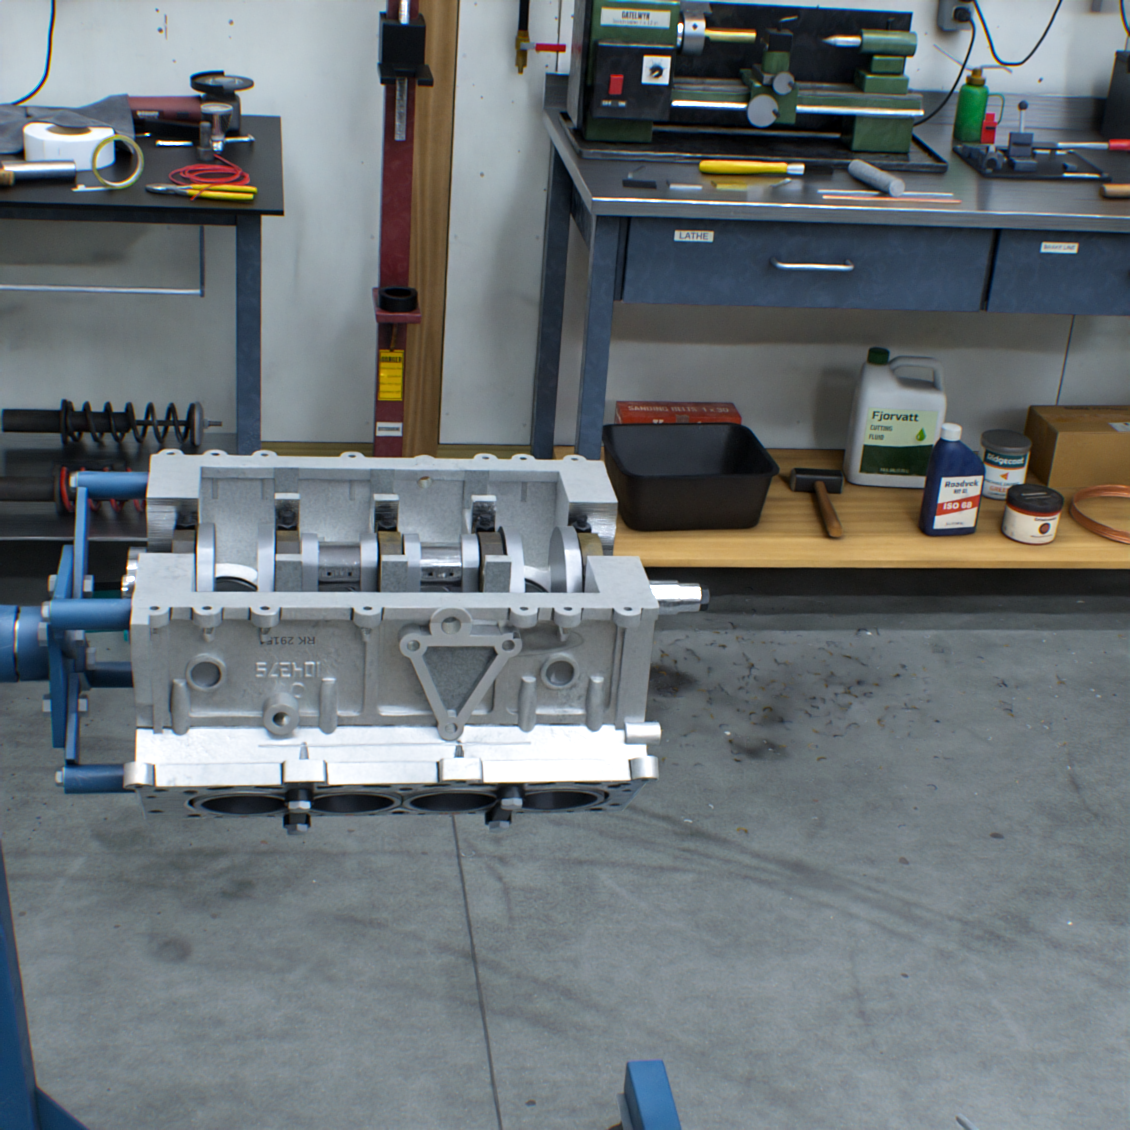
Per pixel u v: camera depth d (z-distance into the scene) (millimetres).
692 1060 2756
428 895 3060
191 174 3489
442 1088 2666
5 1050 2059
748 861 3210
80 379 4148
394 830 3214
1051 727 3686
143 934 2918
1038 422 4308
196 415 4007
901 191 3532
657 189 3482
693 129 3900
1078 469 4267
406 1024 2779
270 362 4192
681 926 3037
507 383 4291
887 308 3601
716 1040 2799
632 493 3860
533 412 4246
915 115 3797
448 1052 2733
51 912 2949
